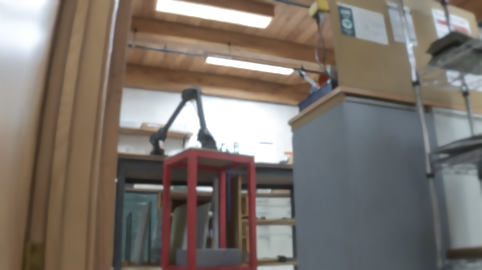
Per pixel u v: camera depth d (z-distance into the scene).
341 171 1.399
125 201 4.127
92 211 0.926
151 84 5.266
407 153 1.470
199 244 2.709
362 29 1.573
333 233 1.407
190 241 1.980
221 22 4.280
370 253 1.284
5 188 0.114
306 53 4.771
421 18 1.746
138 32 4.072
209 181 3.438
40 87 0.919
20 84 0.124
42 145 0.920
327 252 1.431
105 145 1.243
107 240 1.160
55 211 0.878
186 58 5.121
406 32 1.541
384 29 1.623
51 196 0.885
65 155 0.924
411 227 1.377
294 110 6.073
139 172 2.978
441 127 1.600
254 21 4.021
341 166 1.402
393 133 1.473
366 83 1.491
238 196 2.761
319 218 1.513
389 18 1.659
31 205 0.878
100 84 1.026
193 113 5.475
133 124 4.883
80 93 0.992
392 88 1.535
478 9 3.613
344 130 1.403
